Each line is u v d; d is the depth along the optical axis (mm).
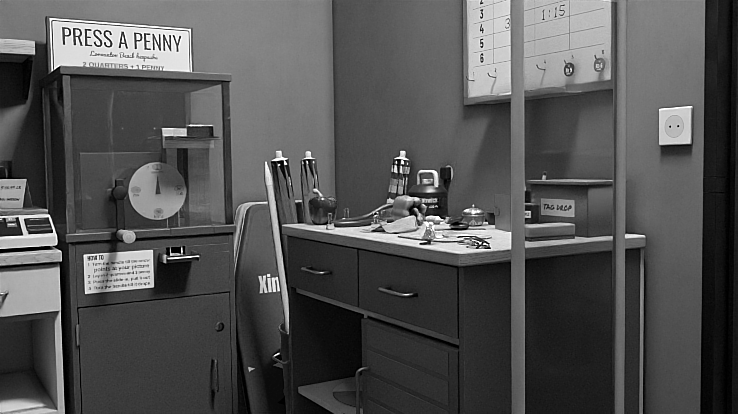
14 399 2189
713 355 1651
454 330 1542
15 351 2509
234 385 2466
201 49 2803
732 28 1632
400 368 1721
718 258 1644
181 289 2361
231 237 2438
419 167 2589
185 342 2375
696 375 1694
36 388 2304
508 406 1587
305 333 2255
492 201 2268
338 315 2310
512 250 1450
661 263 1761
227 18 2848
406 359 1698
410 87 2615
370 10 2819
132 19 2671
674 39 1705
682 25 1686
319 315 2277
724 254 1654
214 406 2434
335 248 1968
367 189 2894
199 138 2282
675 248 1726
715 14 1611
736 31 1625
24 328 2520
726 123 1637
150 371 2323
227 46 2853
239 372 2788
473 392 1537
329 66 3078
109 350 2257
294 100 3005
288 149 3001
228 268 2437
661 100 1741
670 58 1716
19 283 2027
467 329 1522
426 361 1630
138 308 2296
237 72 2878
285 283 2492
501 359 1572
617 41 1565
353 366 2346
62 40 2450
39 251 2061
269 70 2944
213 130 2275
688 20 1672
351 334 2337
